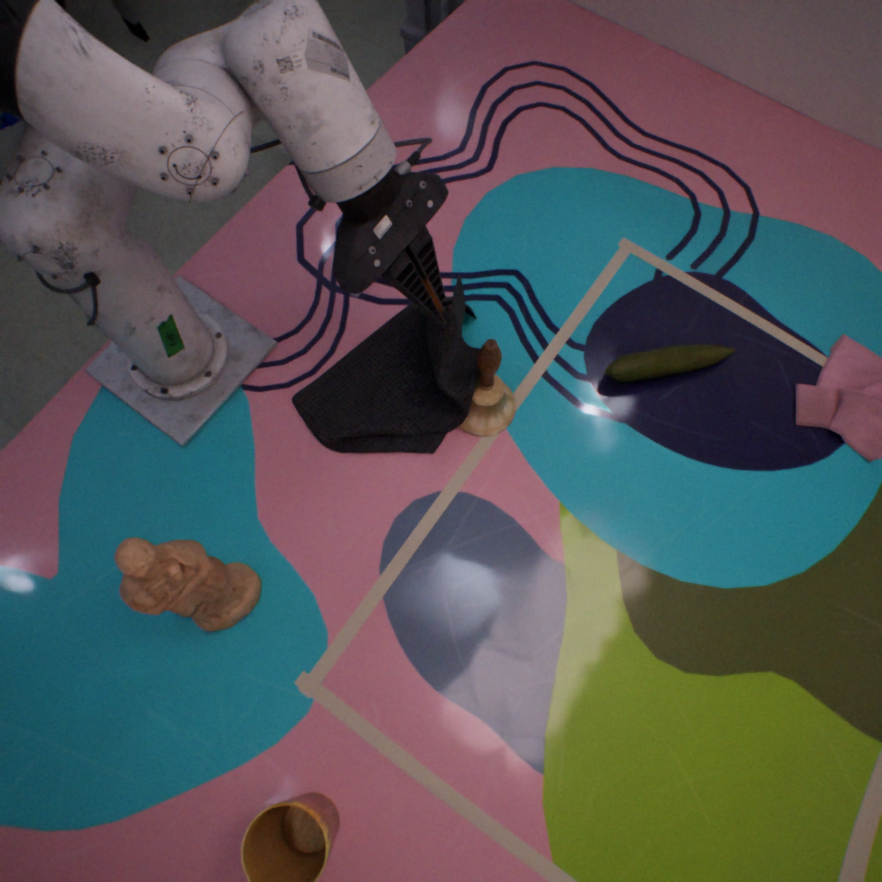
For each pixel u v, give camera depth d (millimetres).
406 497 745
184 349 724
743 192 904
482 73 982
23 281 1920
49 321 1871
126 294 604
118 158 390
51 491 745
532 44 1006
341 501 743
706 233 878
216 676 676
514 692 672
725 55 960
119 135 378
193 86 397
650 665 682
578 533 731
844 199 903
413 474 755
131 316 632
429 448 759
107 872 612
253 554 721
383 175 489
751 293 845
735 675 678
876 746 654
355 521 735
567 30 1019
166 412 771
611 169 916
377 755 650
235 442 768
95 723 658
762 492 749
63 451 763
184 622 695
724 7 910
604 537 730
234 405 784
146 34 2271
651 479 754
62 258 521
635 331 823
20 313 1880
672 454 765
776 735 657
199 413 770
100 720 659
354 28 2307
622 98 966
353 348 813
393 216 533
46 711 661
